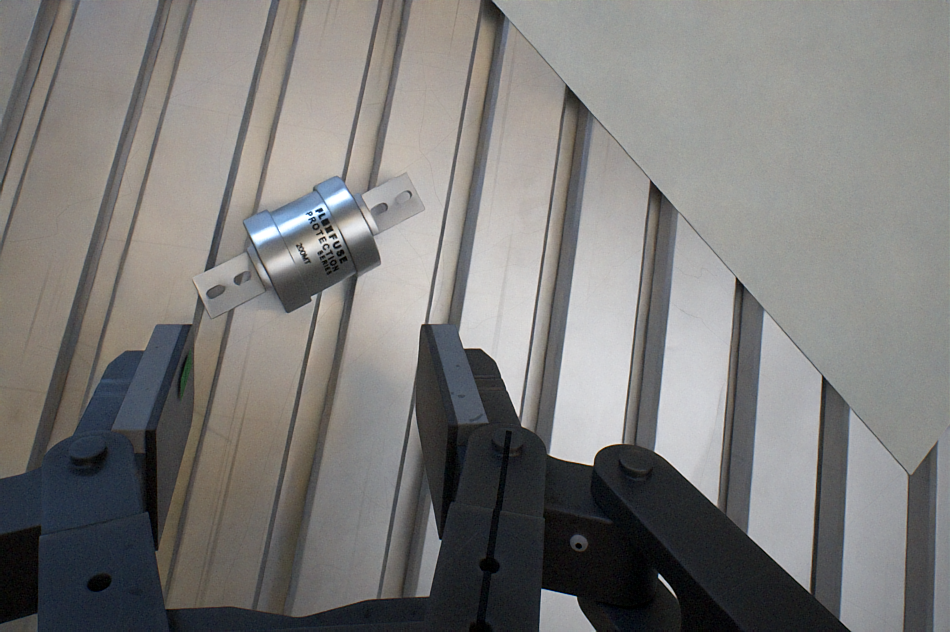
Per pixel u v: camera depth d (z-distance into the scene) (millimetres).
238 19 251
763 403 254
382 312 239
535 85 264
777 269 265
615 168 263
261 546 218
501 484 112
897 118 287
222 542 217
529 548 93
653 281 267
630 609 116
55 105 235
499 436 120
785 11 288
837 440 260
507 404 140
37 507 108
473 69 274
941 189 284
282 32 265
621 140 265
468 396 135
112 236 241
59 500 103
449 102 258
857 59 290
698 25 280
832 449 261
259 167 254
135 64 242
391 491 228
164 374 135
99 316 235
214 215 236
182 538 215
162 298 228
